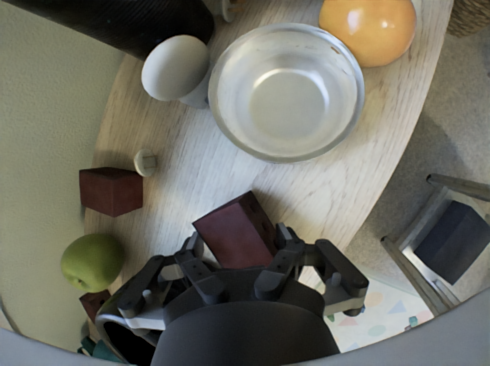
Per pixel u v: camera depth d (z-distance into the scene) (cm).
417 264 56.0
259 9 16.9
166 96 14.5
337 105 16.1
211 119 20.7
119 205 21.3
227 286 10.4
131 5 9.5
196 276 10.6
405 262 50.6
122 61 22.9
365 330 79.7
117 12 9.5
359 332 80.8
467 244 40.9
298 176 19.2
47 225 24.8
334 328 84.5
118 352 16.1
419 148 62.1
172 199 23.9
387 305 74.5
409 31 8.7
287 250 13.2
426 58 13.0
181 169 22.8
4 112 13.0
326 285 10.1
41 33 12.2
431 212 53.2
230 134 14.8
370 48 10.5
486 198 31.7
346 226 18.6
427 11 11.4
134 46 14.0
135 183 23.4
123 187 21.4
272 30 12.4
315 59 15.3
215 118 14.7
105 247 24.1
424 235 54.1
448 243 43.4
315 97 17.3
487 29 38.2
